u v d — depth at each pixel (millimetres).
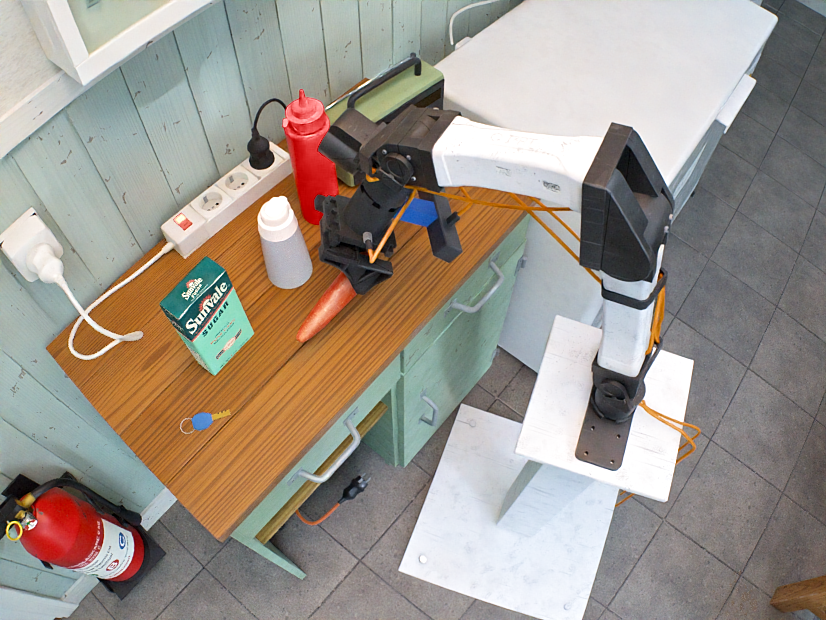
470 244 1011
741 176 2241
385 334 931
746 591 1492
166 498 1585
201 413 864
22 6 578
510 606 1497
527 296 1539
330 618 1495
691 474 1674
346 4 1051
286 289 969
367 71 1235
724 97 1233
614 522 1613
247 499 809
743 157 2294
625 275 592
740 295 1969
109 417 862
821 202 2192
